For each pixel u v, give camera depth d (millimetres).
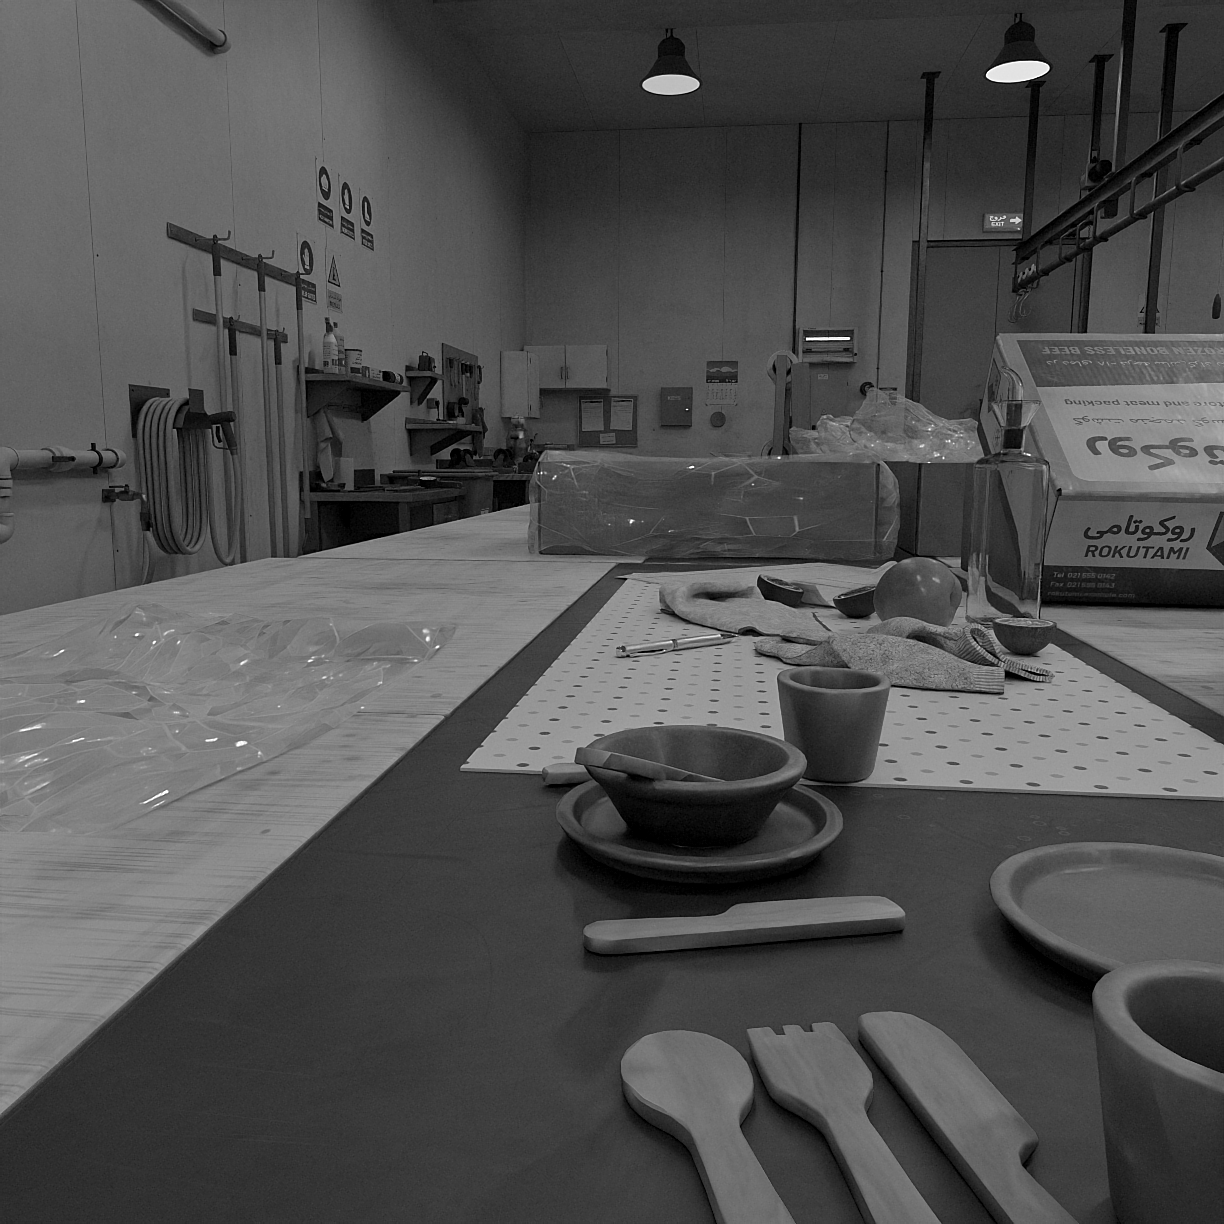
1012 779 562
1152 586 1200
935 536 1833
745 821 442
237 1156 261
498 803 526
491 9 7003
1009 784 553
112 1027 319
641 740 504
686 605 1106
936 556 1839
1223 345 1378
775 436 4145
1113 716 699
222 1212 241
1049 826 496
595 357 9853
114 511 3489
